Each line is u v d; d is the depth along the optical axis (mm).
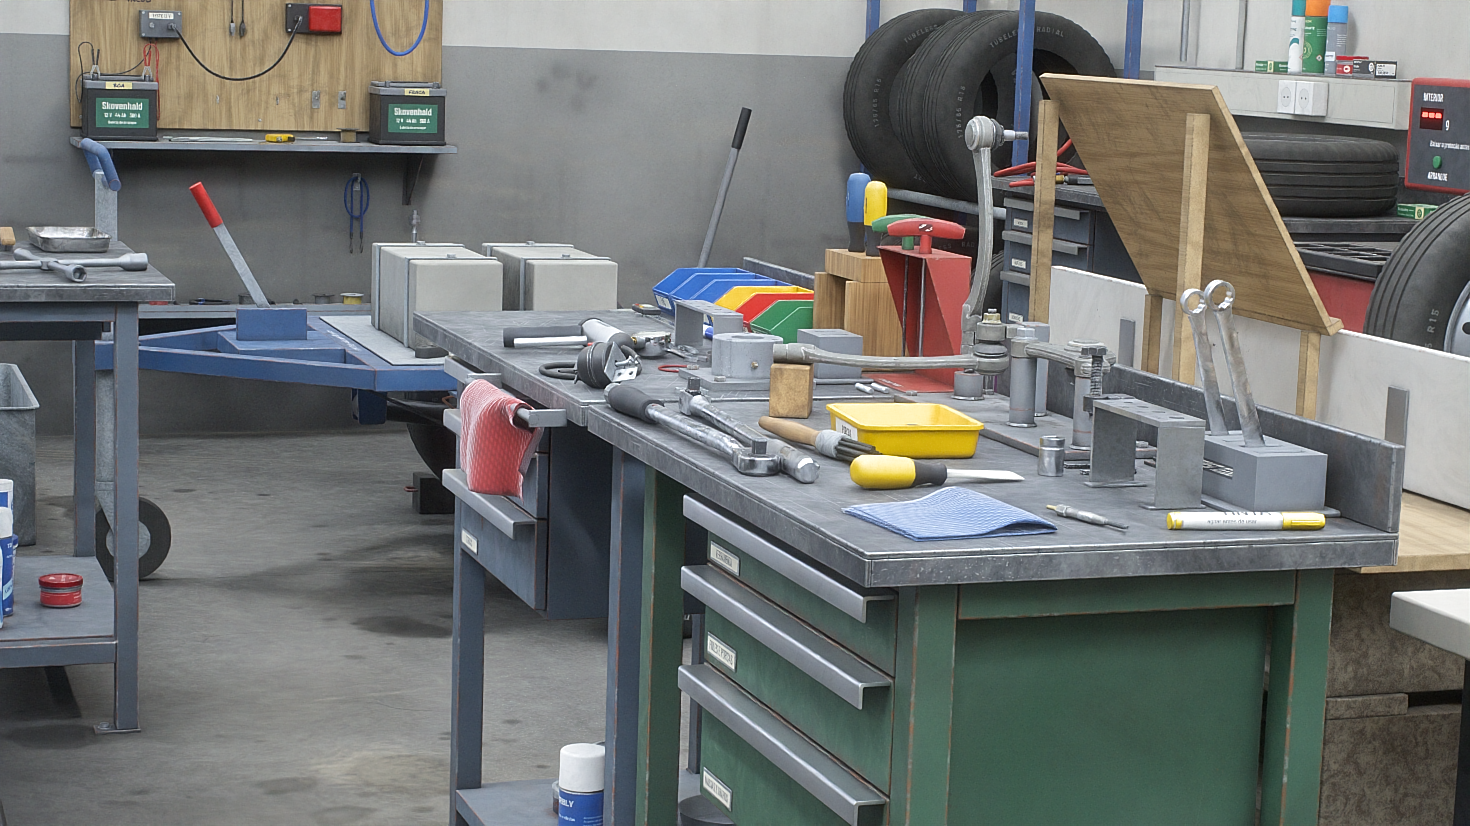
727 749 2786
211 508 7006
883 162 8519
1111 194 3540
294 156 8181
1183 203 3145
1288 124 7217
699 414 2948
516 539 3601
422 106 8077
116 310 4730
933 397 3122
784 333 3530
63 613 5008
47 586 5038
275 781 4579
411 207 8324
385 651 5524
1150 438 2842
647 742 3055
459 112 8329
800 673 2577
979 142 3061
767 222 8719
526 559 3553
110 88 7764
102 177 5923
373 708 5075
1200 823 2482
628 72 8488
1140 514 2471
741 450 2643
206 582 6118
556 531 3515
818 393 3195
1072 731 2423
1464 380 2992
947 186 8118
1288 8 7206
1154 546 2340
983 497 2420
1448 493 3025
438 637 5662
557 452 3499
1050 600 2348
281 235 8205
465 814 3912
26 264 4822
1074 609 2357
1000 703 2395
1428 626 2591
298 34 8111
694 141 8595
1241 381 2497
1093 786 2439
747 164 8666
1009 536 2343
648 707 3049
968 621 2372
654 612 3032
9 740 4775
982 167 3064
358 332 6308
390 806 4459
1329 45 6892
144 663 5358
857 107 8479
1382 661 2864
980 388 3113
